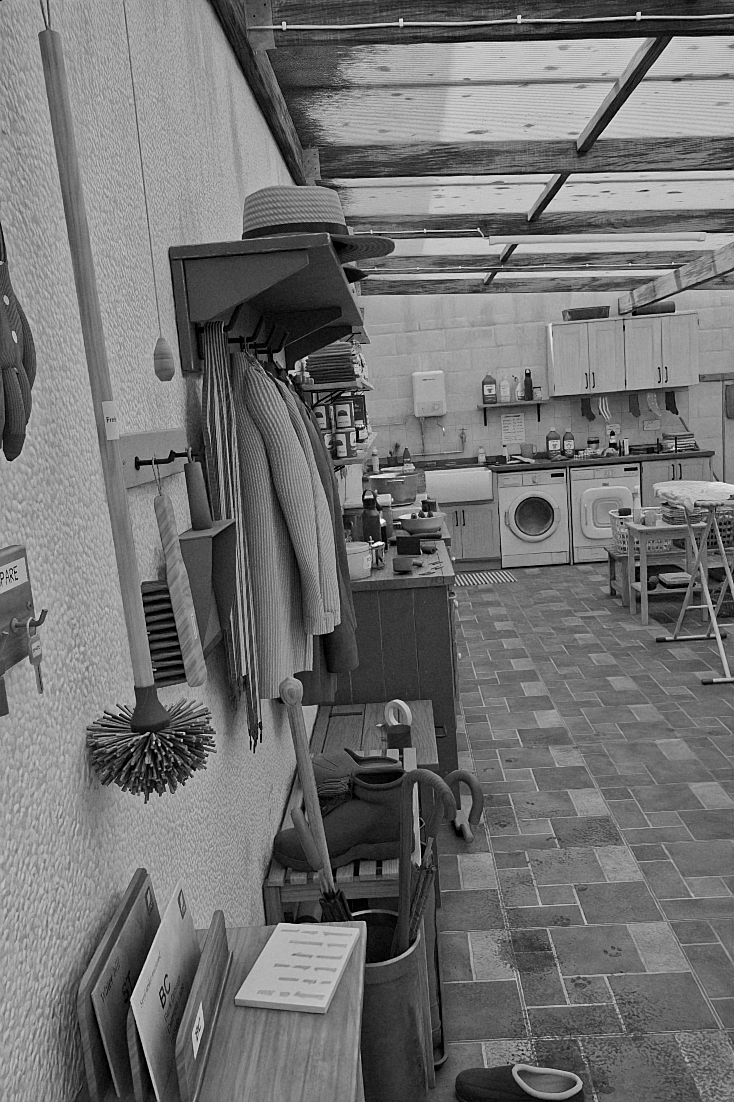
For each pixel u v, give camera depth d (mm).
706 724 3990
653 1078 1977
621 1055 2052
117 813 1069
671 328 7810
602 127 3331
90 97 1157
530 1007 2238
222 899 1570
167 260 1500
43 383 937
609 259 6391
